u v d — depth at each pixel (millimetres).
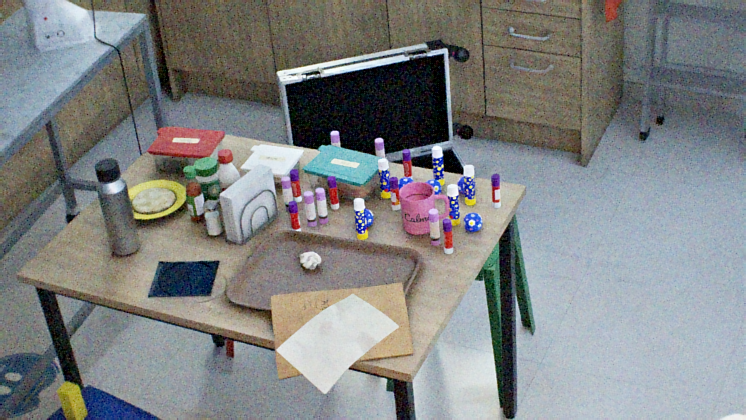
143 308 2626
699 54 4427
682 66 4336
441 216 2771
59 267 2777
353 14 4339
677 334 3505
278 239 2783
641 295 3669
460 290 2587
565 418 3265
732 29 4313
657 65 4530
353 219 2840
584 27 3975
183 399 3456
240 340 2593
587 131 4210
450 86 4336
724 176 4163
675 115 4528
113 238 2769
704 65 4443
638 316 3589
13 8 4002
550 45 4069
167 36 4769
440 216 2772
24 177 4219
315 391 3443
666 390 3315
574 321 3598
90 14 3665
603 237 3932
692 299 3630
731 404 3241
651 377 3365
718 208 4008
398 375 2397
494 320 3189
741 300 3603
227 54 4690
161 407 3434
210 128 4734
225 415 3388
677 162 4260
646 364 3412
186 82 4952
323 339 2470
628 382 3358
